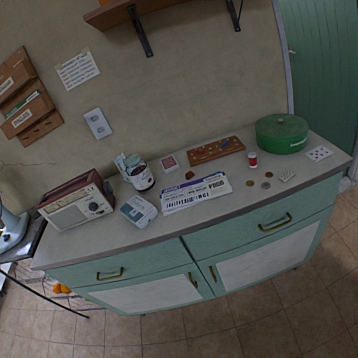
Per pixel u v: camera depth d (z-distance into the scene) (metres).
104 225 0.572
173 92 0.649
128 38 0.513
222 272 0.674
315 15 0.799
